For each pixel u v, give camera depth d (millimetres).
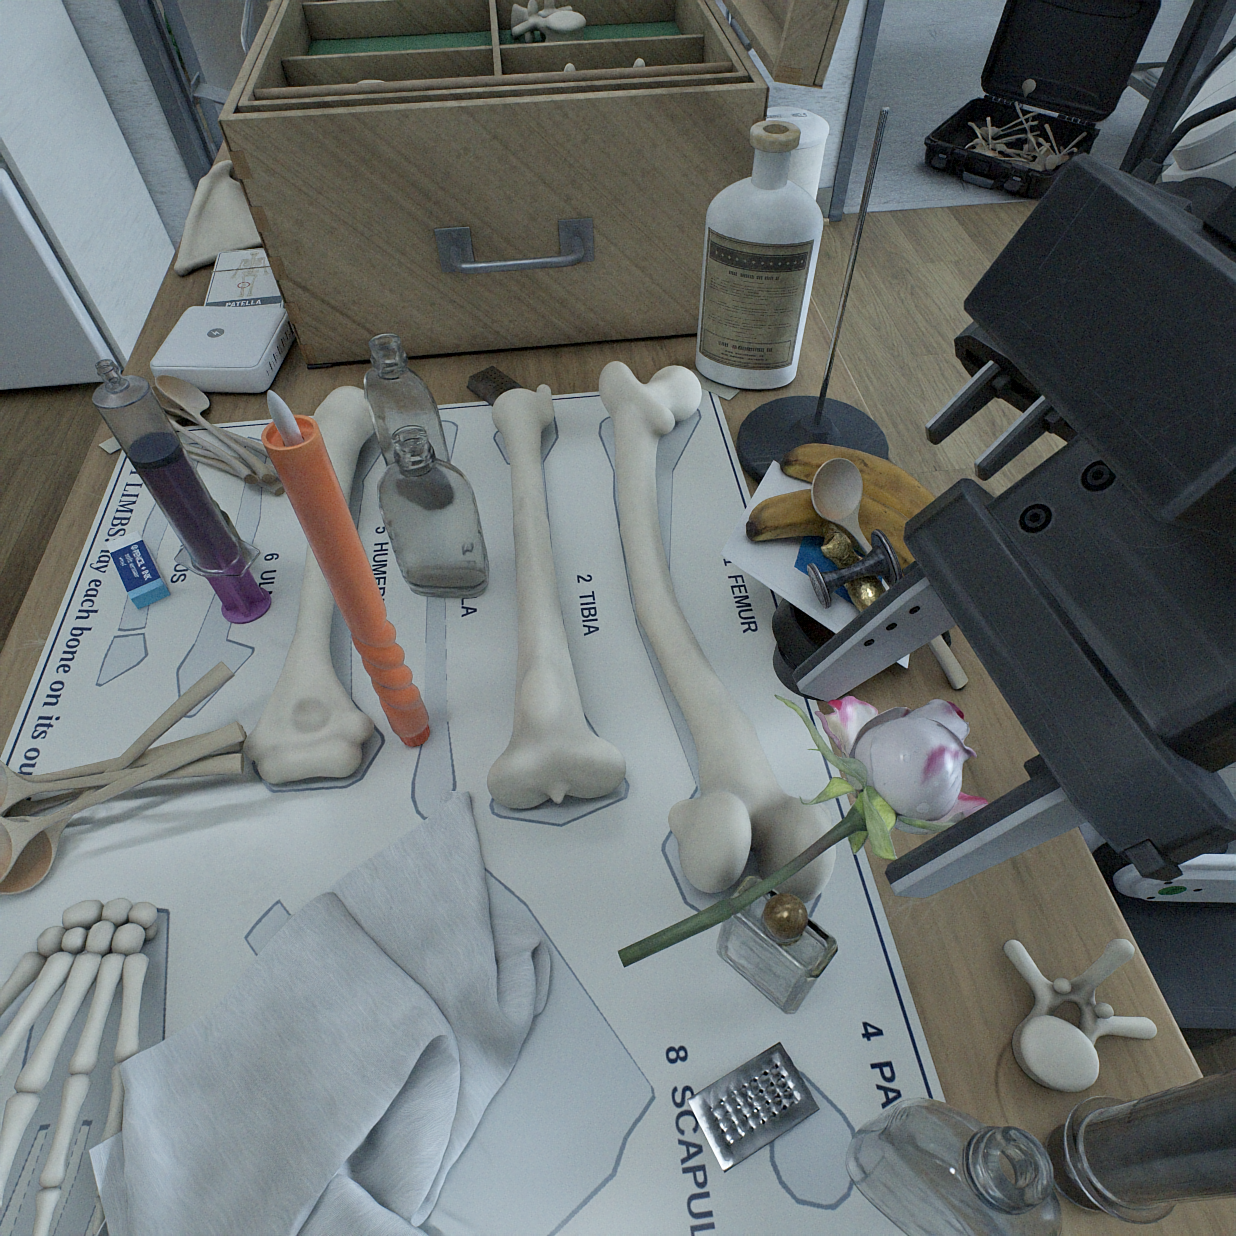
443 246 662
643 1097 376
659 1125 369
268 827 461
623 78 623
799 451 560
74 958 392
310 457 316
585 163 627
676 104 603
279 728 471
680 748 489
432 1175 345
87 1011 402
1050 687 205
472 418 688
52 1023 368
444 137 601
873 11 2126
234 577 537
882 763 256
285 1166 342
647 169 637
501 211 648
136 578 563
